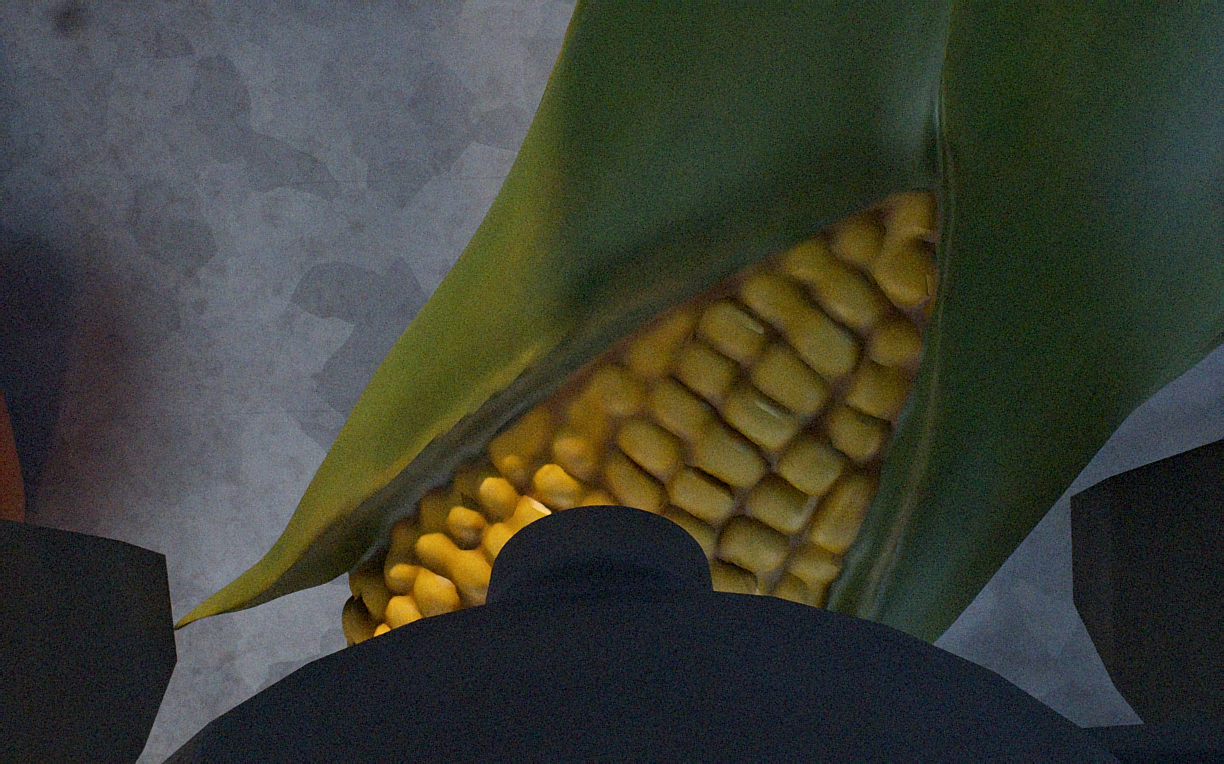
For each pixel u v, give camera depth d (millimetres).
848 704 70
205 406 327
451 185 316
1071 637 311
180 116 321
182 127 321
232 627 332
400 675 75
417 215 317
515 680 71
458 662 74
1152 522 159
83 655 158
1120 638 167
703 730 65
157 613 177
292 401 325
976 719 73
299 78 317
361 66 315
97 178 325
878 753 65
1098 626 174
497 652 74
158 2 319
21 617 148
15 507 307
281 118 319
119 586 166
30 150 326
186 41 319
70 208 326
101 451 331
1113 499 166
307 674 80
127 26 320
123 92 322
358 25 315
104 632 163
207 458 329
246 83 319
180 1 318
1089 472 307
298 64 317
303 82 317
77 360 330
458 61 313
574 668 71
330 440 325
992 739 71
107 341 328
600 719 66
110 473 332
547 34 310
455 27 312
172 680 335
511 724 67
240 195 321
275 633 331
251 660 332
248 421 327
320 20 315
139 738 169
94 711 160
